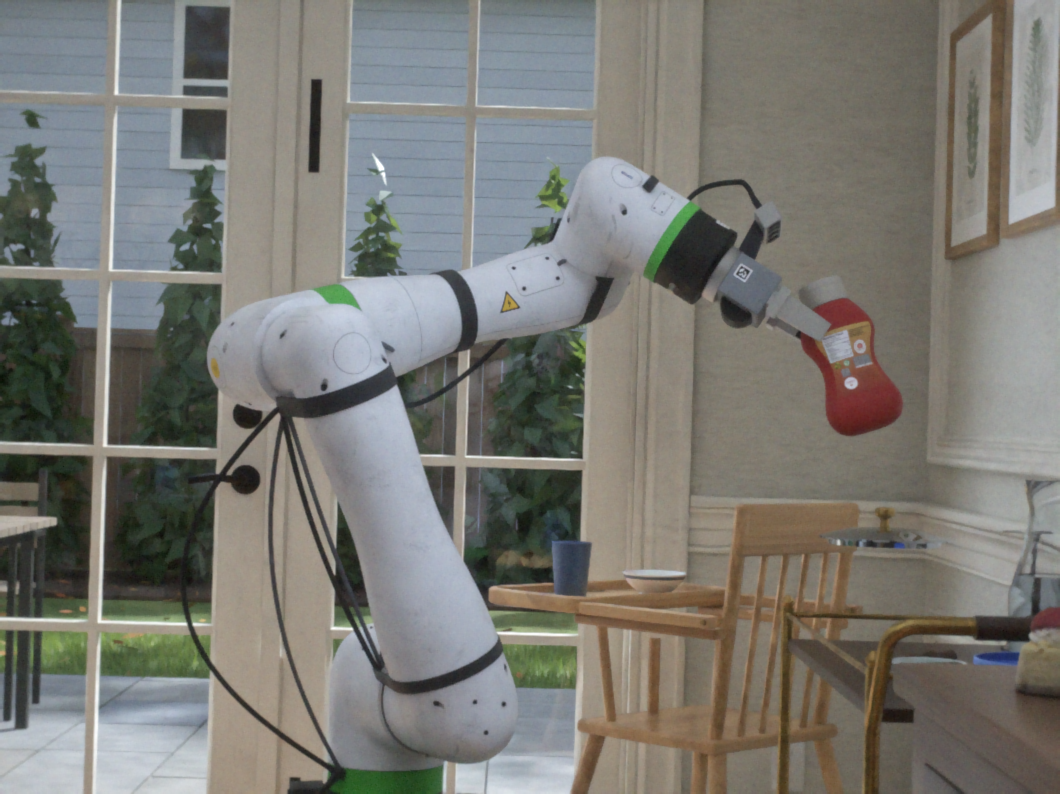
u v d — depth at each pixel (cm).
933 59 435.7
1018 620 218.5
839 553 377.4
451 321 238.8
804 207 435.1
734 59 435.3
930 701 167.9
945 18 422.4
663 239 237.4
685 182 433.5
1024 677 165.0
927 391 435.0
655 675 387.7
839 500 430.9
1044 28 343.2
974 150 393.8
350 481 214.9
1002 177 366.8
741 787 433.7
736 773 433.7
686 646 433.9
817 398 434.7
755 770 433.8
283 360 215.0
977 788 156.8
